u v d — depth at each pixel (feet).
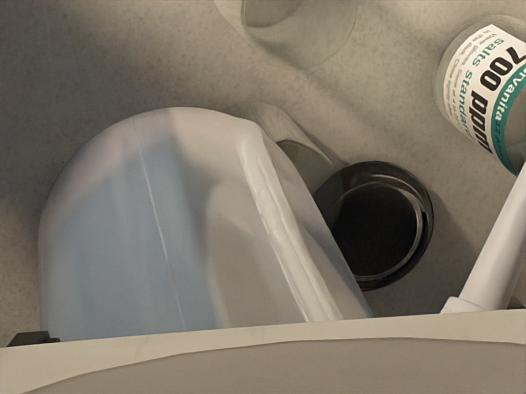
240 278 0.792
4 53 1.759
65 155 1.816
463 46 1.849
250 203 0.953
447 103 1.861
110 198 0.926
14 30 1.754
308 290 0.800
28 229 1.830
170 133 1.008
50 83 1.785
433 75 1.921
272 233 0.899
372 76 1.898
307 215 1.007
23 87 1.777
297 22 1.848
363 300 0.907
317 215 1.022
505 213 0.646
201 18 1.813
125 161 0.977
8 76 1.768
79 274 0.857
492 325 0.461
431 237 1.989
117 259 0.829
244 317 0.733
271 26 1.841
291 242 0.865
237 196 0.949
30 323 1.867
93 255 0.861
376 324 0.475
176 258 0.794
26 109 1.786
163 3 1.794
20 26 1.755
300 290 0.811
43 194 1.823
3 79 1.767
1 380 0.437
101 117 1.814
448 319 0.475
